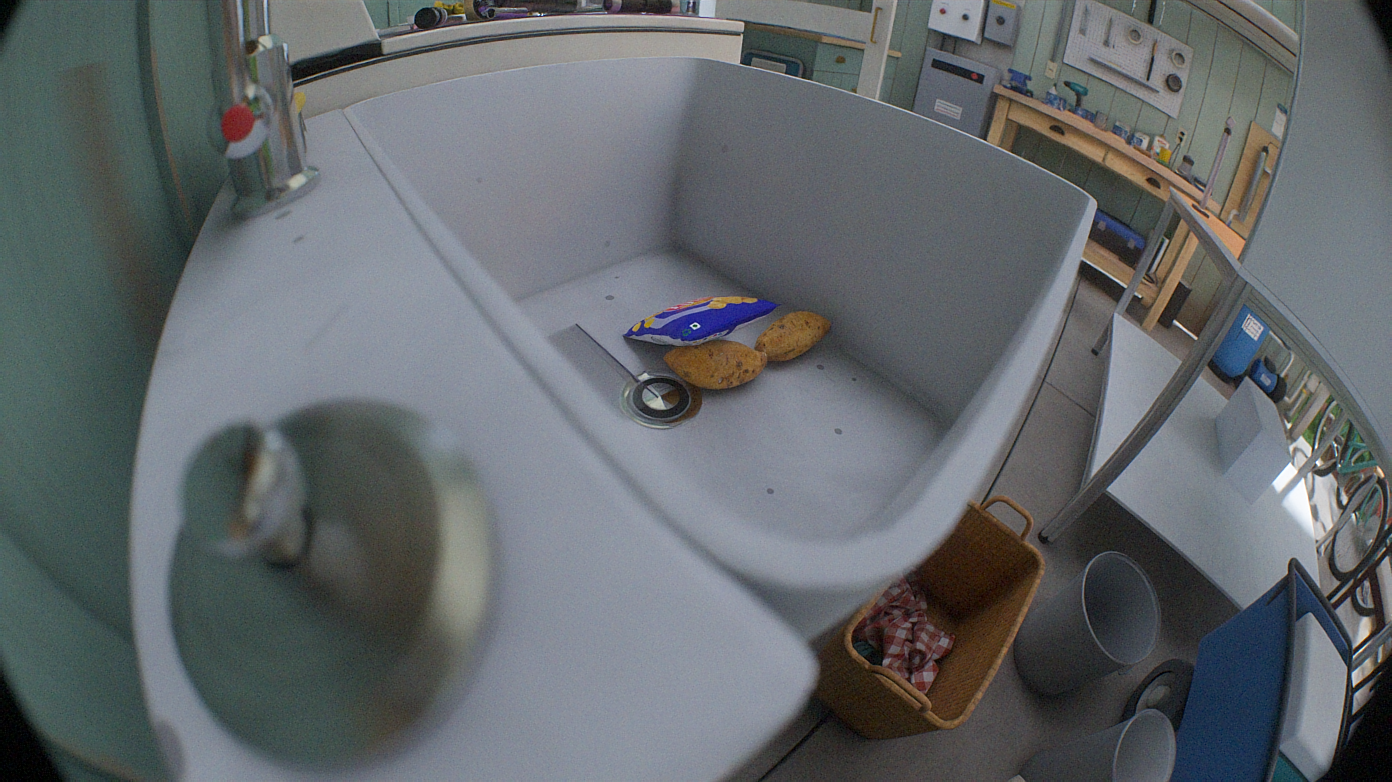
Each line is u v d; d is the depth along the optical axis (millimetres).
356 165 195
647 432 480
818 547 69
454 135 450
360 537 53
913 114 429
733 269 719
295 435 65
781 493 436
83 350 59
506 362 95
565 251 639
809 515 418
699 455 464
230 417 72
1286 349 1253
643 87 581
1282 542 570
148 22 79
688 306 531
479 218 525
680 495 75
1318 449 672
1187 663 461
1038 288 386
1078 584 638
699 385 512
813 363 584
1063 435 1263
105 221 78
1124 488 813
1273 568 517
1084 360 1607
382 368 90
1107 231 2054
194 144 200
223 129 94
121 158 88
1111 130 2000
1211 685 328
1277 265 346
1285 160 266
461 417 83
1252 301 420
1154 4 1237
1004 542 687
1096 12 1658
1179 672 461
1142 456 893
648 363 560
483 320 106
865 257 544
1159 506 763
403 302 108
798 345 556
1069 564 904
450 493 63
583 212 627
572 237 635
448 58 442
